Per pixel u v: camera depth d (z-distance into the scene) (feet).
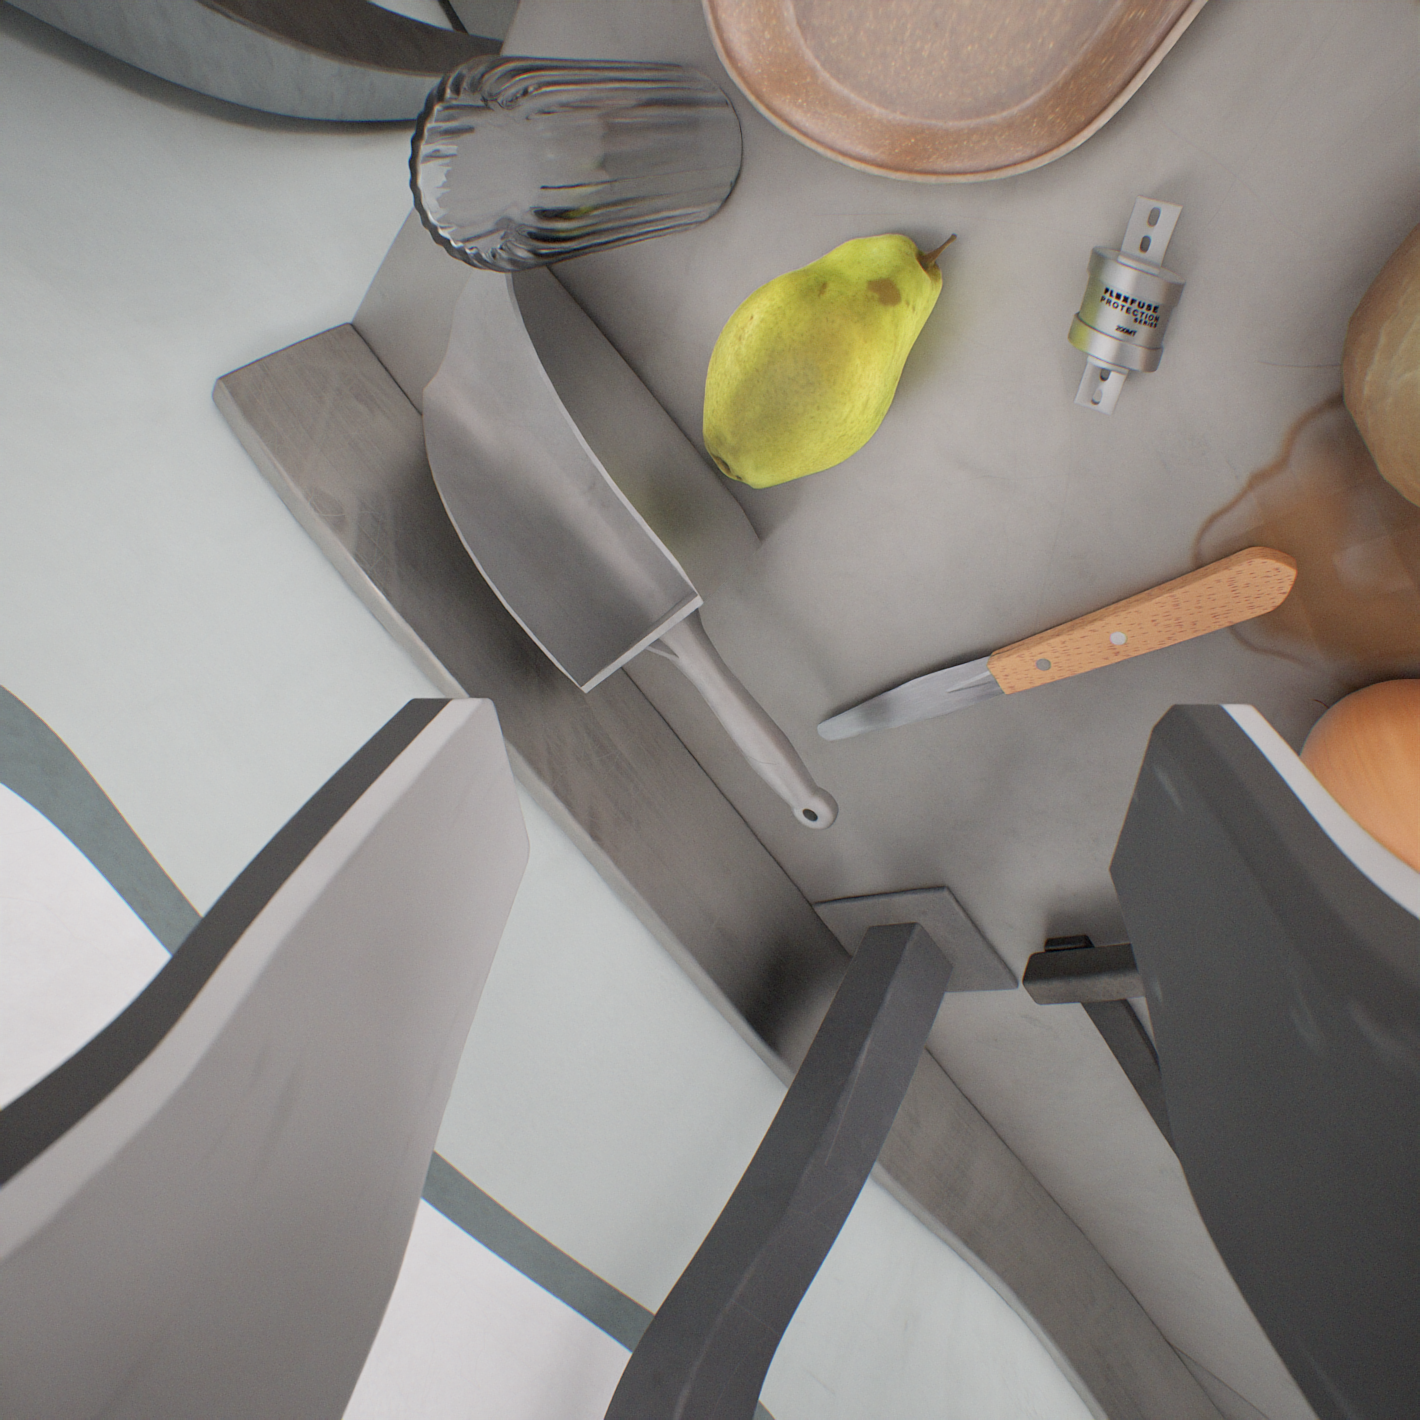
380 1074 0.164
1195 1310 1.782
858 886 1.463
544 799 1.281
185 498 1.078
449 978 0.202
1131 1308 1.900
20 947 0.809
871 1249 1.482
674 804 1.424
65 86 1.162
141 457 1.040
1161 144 0.611
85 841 0.867
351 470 1.208
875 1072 1.222
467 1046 1.128
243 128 1.312
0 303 1.000
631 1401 0.878
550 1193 1.127
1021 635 0.989
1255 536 0.765
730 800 1.515
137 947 0.872
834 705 1.225
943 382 0.858
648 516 0.913
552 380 0.897
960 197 0.730
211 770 1.012
